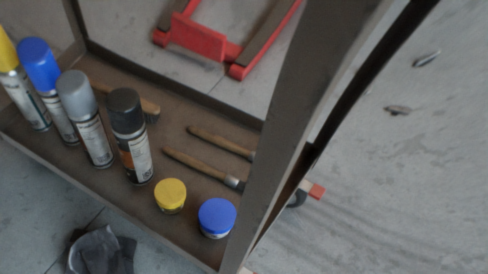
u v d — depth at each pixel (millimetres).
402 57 860
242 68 890
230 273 488
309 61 159
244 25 988
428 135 776
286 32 954
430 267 665
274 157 225
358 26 144
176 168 663
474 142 755
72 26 775
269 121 201
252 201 290
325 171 775
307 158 640
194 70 950
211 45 882
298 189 663
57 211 813
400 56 862
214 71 939
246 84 907
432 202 716
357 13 143
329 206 739
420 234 692
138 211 635
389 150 776
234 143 651
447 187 725
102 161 661
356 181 756
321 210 737
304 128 188
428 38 863
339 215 728
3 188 859
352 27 145
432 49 852
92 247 721
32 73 543
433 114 793
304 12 150
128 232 769
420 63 841
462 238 682
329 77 159
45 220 806
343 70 171
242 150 641
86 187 629
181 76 946
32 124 717
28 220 812
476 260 665
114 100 477
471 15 860
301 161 638
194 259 557
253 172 255
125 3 1081
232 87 908
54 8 1100
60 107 611
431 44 856
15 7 1107
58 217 806
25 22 1089
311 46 155
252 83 906
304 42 155
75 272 721
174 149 661
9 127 759
